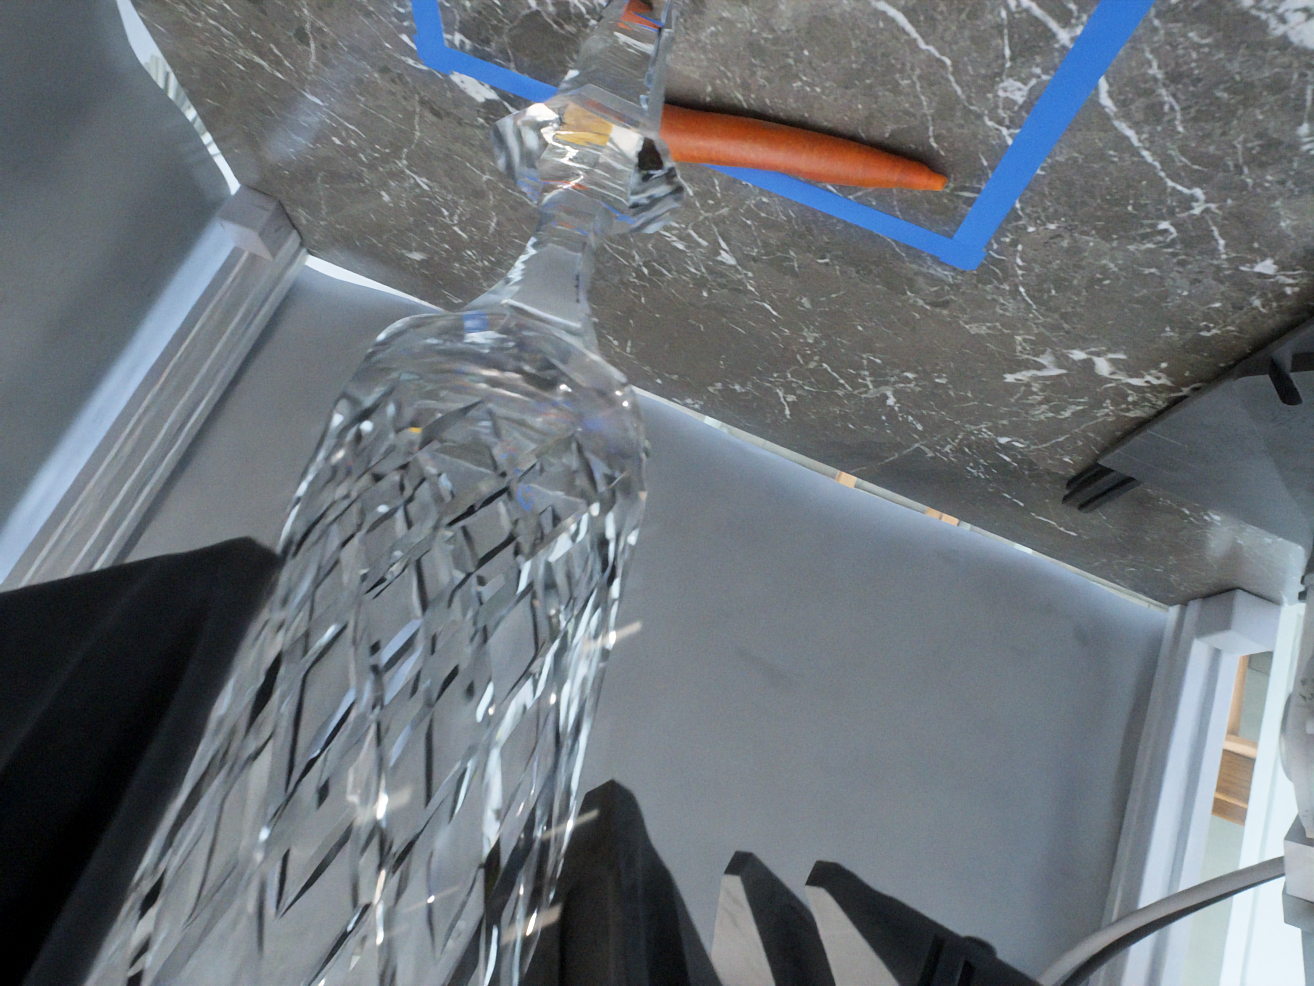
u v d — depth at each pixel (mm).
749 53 389
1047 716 704
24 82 503
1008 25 330
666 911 107
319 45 502
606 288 624
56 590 69
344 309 778
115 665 72
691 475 749
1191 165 352
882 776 683
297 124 587
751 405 700
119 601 73
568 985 99
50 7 497
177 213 663
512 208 578
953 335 515
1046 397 534
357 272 765
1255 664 2658
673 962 102
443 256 677
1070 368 500
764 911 153
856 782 681
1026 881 665
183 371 687
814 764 686
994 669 710
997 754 688
